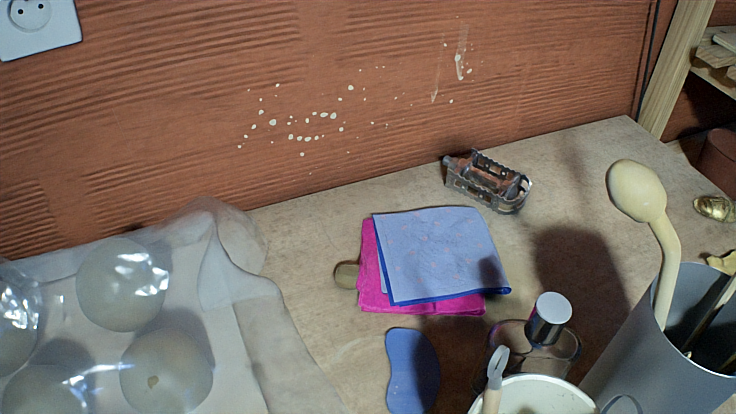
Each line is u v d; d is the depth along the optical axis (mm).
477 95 662
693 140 1001
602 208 647
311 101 555
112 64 426
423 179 674
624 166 239
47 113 423
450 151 712
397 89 597
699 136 1017
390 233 574
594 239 602
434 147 692
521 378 317
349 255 567
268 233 586
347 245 578
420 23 548
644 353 306
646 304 312
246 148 558
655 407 309
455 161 669
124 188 518
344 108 582
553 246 590
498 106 693
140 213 549
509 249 584
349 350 475
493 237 598
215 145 537
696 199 665
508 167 656
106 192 510
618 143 769
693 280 345
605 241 600
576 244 594
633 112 860
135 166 507
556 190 670
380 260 546
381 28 532
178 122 498
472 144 722
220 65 479
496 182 640
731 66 654
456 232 578
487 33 598
